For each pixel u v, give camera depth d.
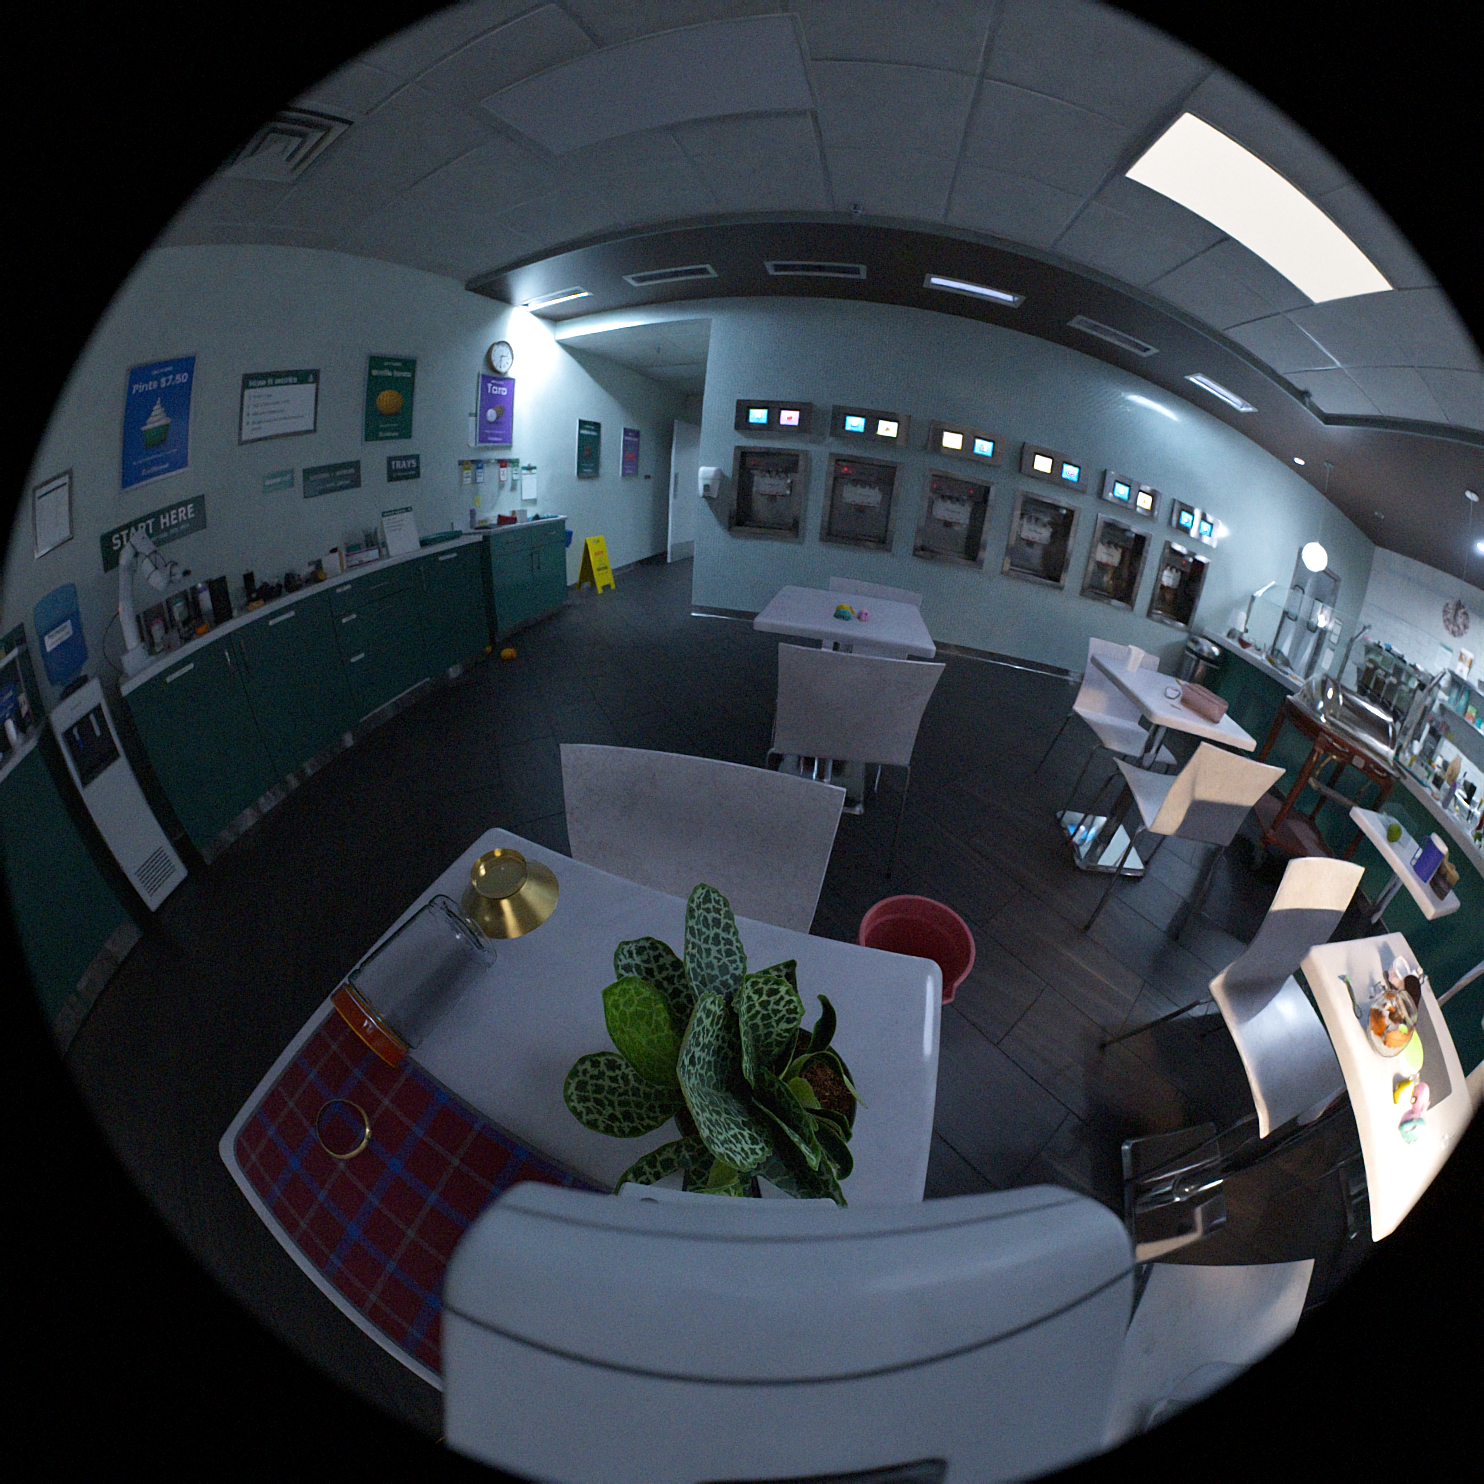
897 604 1.792
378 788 1.529
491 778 1.734
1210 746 0.907
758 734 2.287
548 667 2.785
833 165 0.964
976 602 3.537
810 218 1.431
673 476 5.705
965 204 1.081
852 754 1.337
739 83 0.421
